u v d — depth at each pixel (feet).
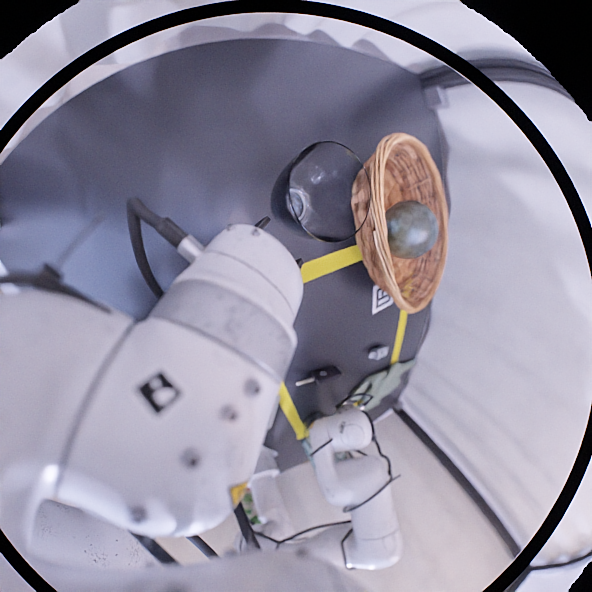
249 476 0.208
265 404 0.222
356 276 0.934
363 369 1.491
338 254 0.826
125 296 0.613
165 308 0.200
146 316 0.687
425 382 1.854
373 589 0.912
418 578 0.791
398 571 0.981
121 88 0.188
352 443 0.890
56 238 0.388
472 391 1.196
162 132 0.354
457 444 1.484
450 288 1.156
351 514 0.712
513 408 0.796
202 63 0.221
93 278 0.526
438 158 0.625
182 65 0.206
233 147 0.459
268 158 0.513
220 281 0.208
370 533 0.576
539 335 0.516
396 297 0.799
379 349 1.315
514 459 0.733
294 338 0.274
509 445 0.821
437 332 1.529
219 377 0.178
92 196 0.381
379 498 0.664
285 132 0.465
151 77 0.203
